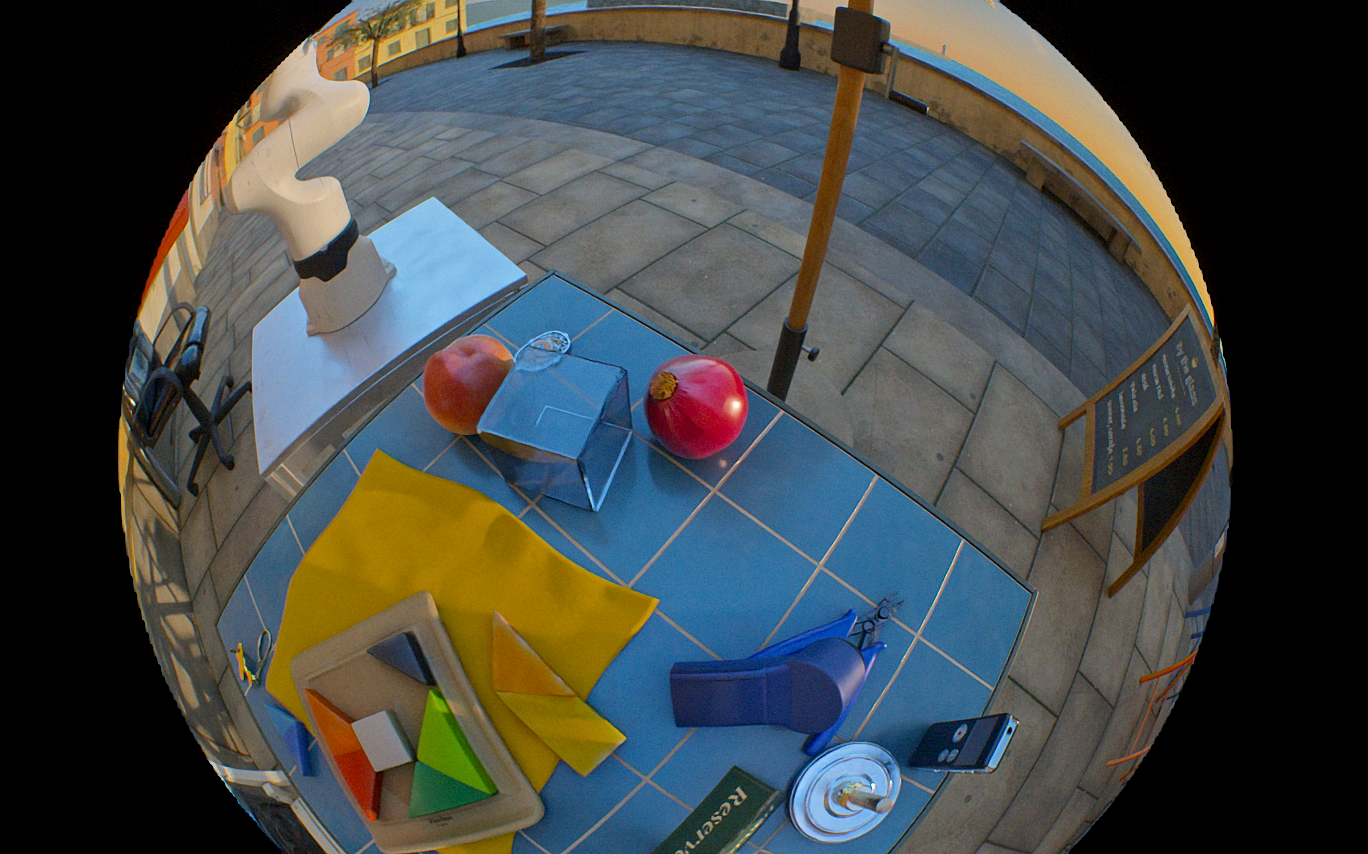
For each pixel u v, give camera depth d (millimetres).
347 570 313
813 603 318
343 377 504
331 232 443
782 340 964
